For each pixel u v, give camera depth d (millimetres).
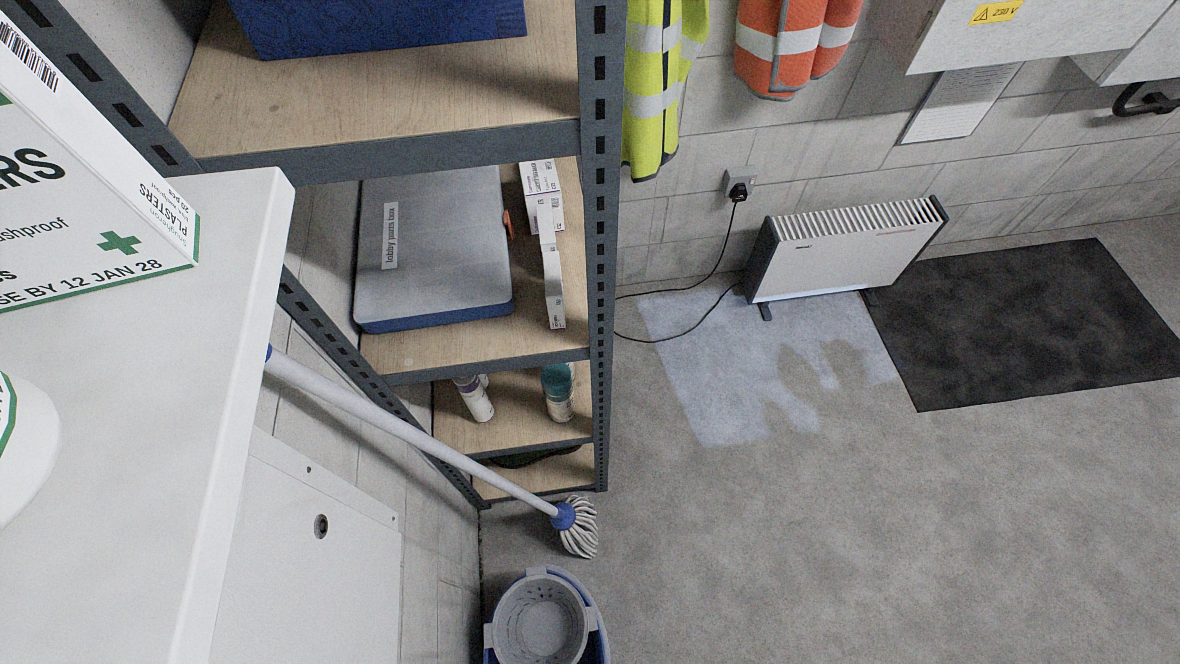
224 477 191
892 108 1486
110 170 192
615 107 460
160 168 450
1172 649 1432
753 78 1227
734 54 1238
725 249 1939
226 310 220
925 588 1510
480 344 841
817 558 1552
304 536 576
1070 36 1119
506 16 508
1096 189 1948
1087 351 1864
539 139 481
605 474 1485
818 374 1842
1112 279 2010
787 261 1723
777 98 1241
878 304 1961
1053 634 1451
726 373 1850
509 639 1268
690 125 1436
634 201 1656
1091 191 1955
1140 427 1730
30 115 165
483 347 838
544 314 867
